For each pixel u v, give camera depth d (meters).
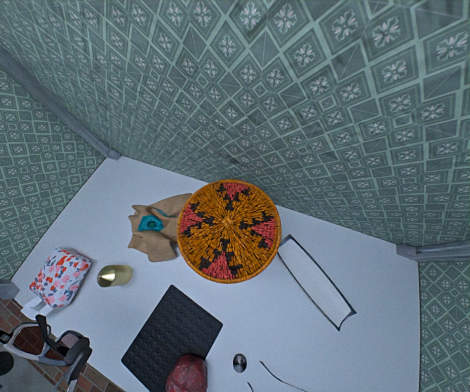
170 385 0.350
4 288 0.497
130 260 0.554
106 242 0.588
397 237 0.479
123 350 0.440
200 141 0.429
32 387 0.918
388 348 0.404
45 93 0.466
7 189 0.475
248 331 0.447
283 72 0.210
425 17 0.118
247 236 0.379
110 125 0.535
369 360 0.397
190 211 0.425
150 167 0.732
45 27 0.262
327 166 0.335
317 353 0.414
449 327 0.350
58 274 0.469
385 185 0.315
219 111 0.313
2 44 0.338
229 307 0.477
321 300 0.461
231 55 0.214
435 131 0.194
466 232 0.330
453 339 0.334
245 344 0.434
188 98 0.312
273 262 0.525
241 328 0.452
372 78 0.176
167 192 0.667
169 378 0.362
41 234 0.608
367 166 0.293
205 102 0.306
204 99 0.300
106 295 0.508
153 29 0.216
